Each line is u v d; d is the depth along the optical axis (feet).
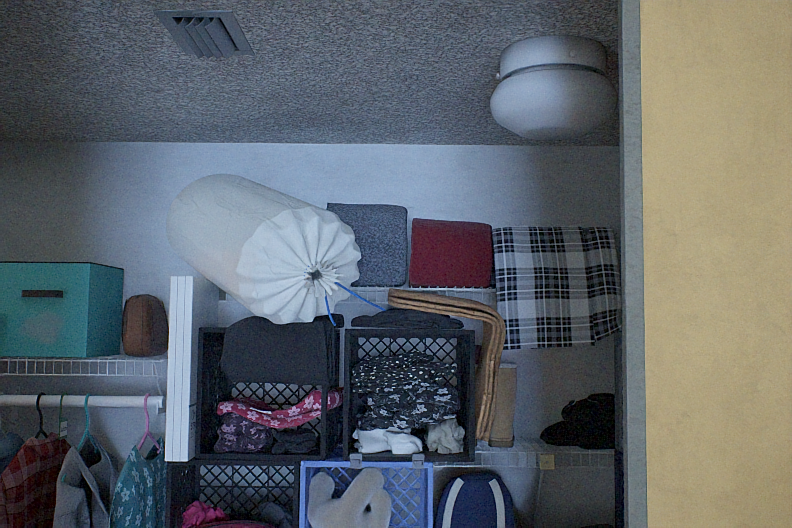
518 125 5.855
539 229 8.056
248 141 8.952
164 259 8.933
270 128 8.361
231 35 5.688
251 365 6.722
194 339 6.946
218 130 8.466
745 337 3.488
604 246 7.865
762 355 3.482
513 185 8.986
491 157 9.011
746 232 3.524
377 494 6.923
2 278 7.979
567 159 9.007
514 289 7.714
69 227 8.964
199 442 6.909
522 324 7.624
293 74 6.579
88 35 5.743
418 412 7.070
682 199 3.536
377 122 8.079
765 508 3.431
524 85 5.617
